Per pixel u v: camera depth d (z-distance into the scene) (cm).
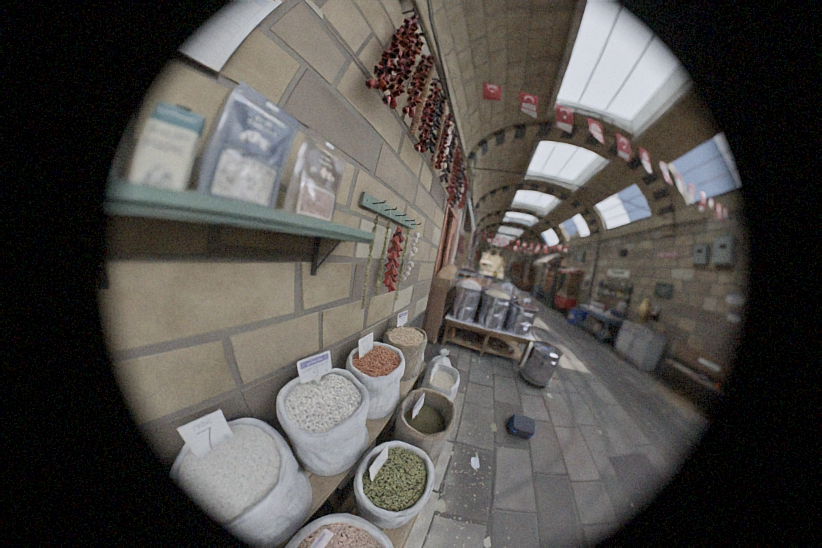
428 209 163.4
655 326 152.1
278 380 44.6
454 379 117.2
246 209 19.9
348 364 73.0
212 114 12.4
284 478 15.3
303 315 57.0
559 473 46.6
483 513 32.8
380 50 44.6
